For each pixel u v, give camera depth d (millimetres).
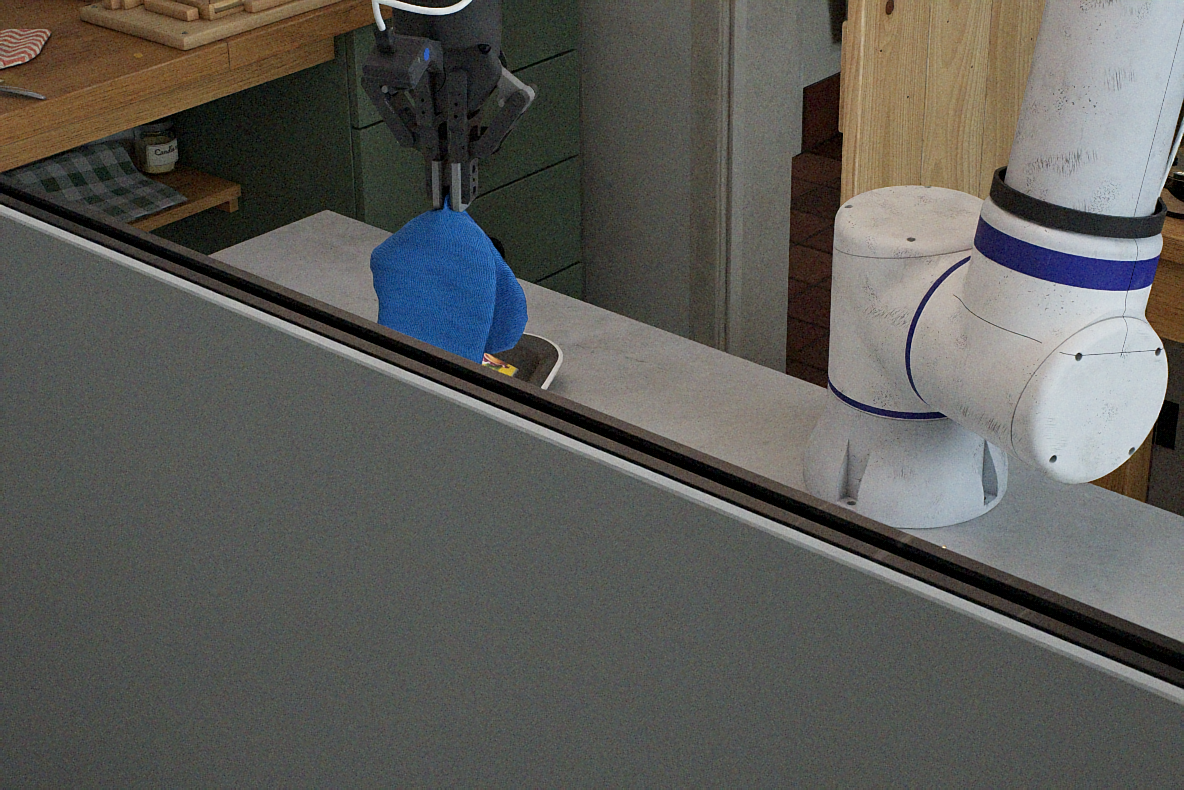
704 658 686
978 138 2705
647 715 714
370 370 749
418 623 781
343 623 813
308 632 830
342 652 820
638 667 708
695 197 3809
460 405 723
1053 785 607
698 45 3686
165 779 944
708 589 674
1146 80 1838
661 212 3881
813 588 643
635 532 687
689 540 672
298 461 796
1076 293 1887
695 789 710
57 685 981
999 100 2718
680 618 687
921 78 2563
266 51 3033
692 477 676
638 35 3772
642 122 3836
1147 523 2132
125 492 885
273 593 837
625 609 703
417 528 762
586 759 743
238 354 798
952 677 619
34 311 884
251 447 813
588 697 731
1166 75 1843
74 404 888
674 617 688
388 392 747
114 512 896
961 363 1960
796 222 4751
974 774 626
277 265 2714
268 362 788
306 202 3388
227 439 822
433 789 810
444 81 1553
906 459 2112
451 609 765
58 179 3376
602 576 705
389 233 2799
